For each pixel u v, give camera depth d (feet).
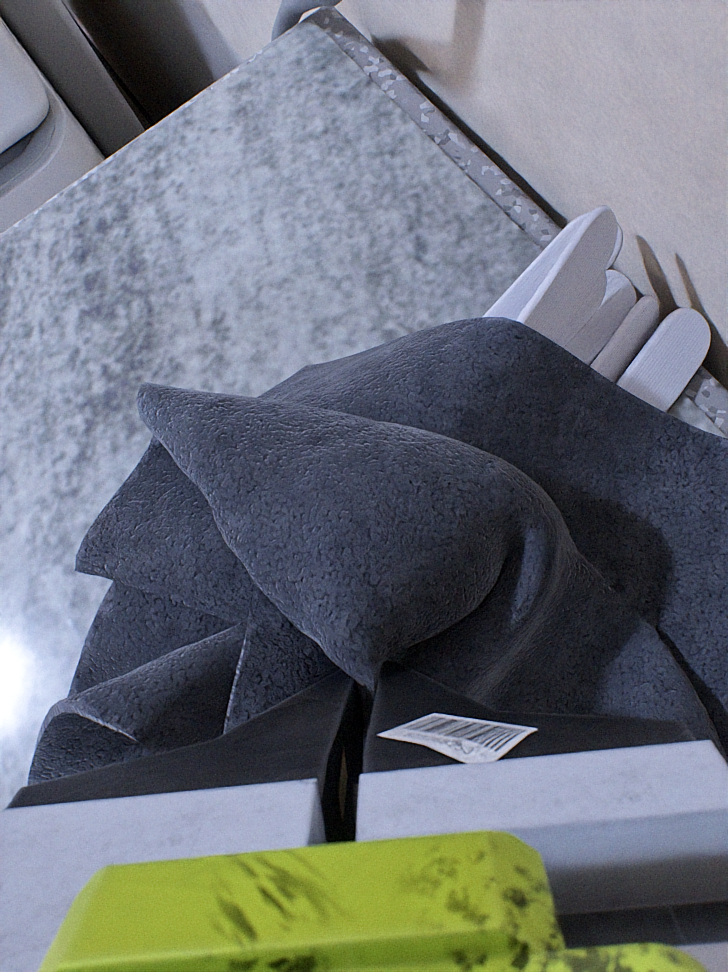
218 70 1.883
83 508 0.723
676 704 0.529
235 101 0.842
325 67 0.832
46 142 1.180
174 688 0.456
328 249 0.758
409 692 0.407
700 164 0.544
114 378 0.761
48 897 0.248
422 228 0.744
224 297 0.765
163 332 0.767
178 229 0.803
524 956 0.165
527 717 0.339
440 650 0.515
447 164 0.762
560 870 0.255
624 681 0.555
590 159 0.665
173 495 0.540
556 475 0.588
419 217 0.749
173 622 0.506
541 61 0.635
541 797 0.264
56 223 0.839
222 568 0.499
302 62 0.841
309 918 0.174
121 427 0.742
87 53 1.665
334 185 0.781
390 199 0.762
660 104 0.540
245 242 0.781
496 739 0.312
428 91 0.872
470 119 0.823
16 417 0.770
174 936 0.173
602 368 0.616
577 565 0.560
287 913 0.176
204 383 0.739
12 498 0.742
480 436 0.558
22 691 0.678
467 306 0.709
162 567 0.503
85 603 0.692
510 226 0.726
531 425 0.571
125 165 0.845
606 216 0.590
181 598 0.498
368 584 0.453
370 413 0.562
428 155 0.770
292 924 0.173
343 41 0.847
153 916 0.180
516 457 0.571
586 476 0.597
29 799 0.314
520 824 0.253
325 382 0.615
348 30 0.851
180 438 0.513
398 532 0.468
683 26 0.475
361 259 0.747
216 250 0.785
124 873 0.195
